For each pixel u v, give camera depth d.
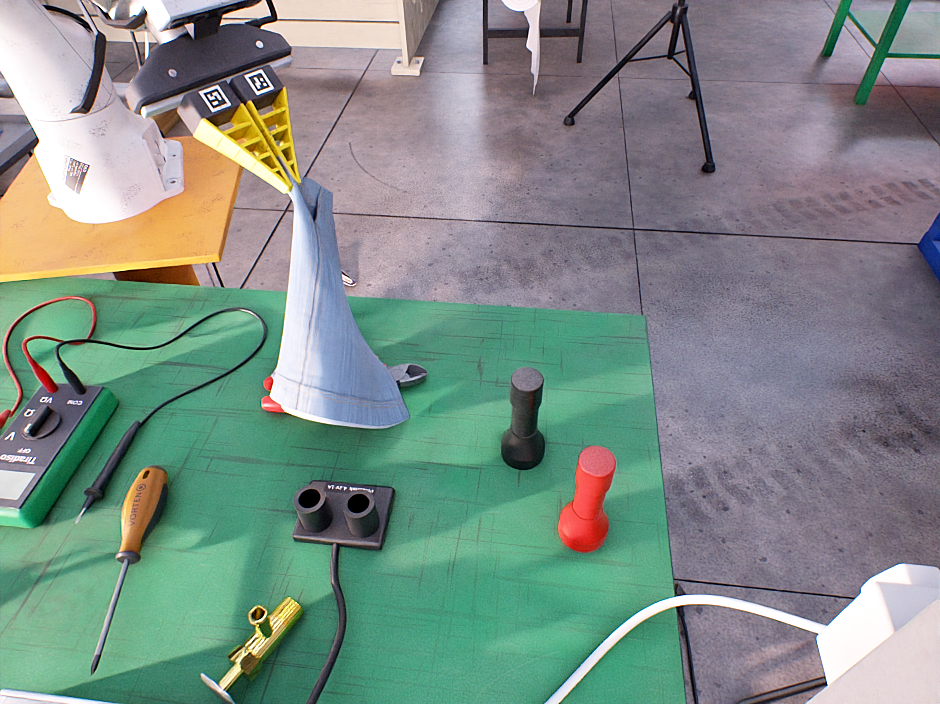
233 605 0.536
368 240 2.234
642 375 0.707
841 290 1.998
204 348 0.751
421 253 2.175
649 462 0.627
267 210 2.392
